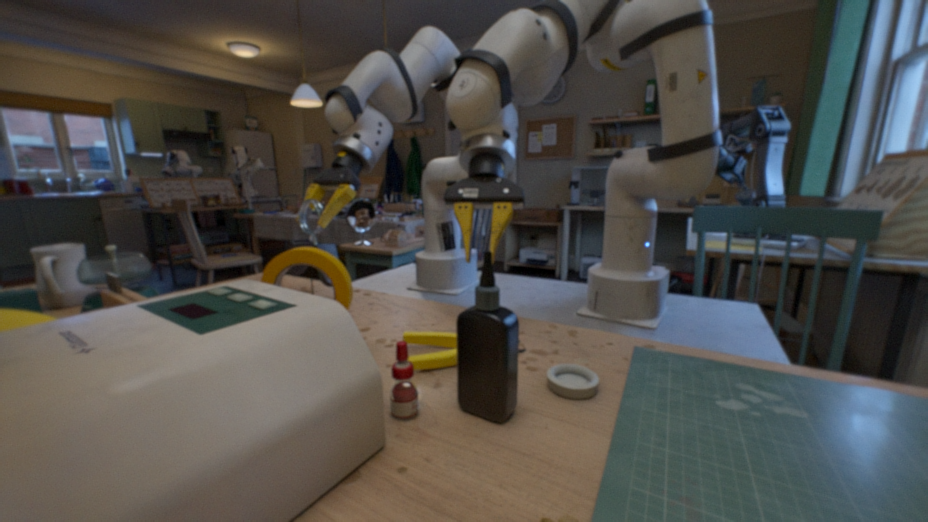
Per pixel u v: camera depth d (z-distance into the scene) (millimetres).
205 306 280
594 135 3948
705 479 254
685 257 3635
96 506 155
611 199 636
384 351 456
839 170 2158
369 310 603
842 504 233
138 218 5108
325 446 242
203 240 5048
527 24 473
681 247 3740
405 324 541
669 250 3799
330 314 276
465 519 228
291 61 5129
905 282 1079
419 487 252
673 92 480
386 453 285
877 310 1407
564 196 4227
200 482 182
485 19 3884
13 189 4306
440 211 806
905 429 300
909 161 1148
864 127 2050
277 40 4369
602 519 225
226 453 193
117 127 5286
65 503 150
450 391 367
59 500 149
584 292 811
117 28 3971
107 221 4837
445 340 459
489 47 478
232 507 195
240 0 3406
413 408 323
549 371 375
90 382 177
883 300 1373
